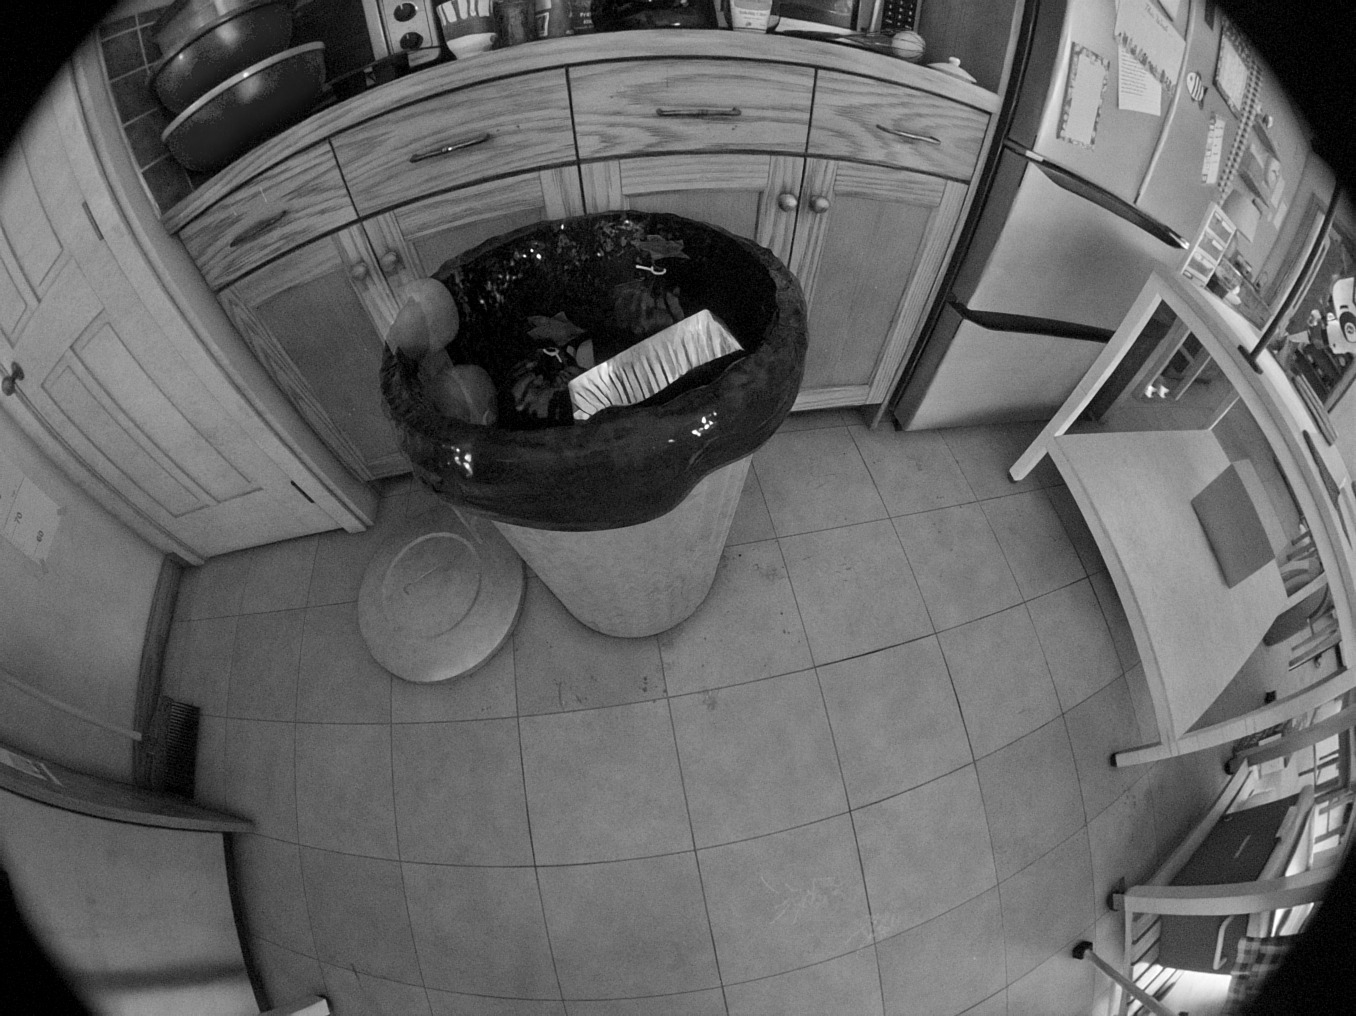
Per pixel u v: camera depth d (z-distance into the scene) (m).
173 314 0.392
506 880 0.653
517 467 0.321
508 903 0.628
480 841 0.691
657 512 0.376
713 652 0.884
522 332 0.626
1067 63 0.237
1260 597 0.571
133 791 0.452
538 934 0.598
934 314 0.828
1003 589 0.919
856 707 0.813
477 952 0.565
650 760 0.779
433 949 0.556
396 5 0.314
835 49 0.356
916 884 0.614
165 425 0.569
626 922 0.617
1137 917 0.349
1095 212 0.475
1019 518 1.017
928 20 0.390
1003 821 0.650
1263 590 0.579
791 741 0.788
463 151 0.445
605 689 0.850
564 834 0.706
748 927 0.605
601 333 0.529
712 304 0.572
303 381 0.695
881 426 1.178
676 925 0.613
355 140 0.372
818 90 0.426
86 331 0.300
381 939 0.549
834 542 1.000
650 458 0.328
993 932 0.518
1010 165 0.465
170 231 0.313
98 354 0.350
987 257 0.617
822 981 0.528
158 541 0.853
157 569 0.871
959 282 0.717
